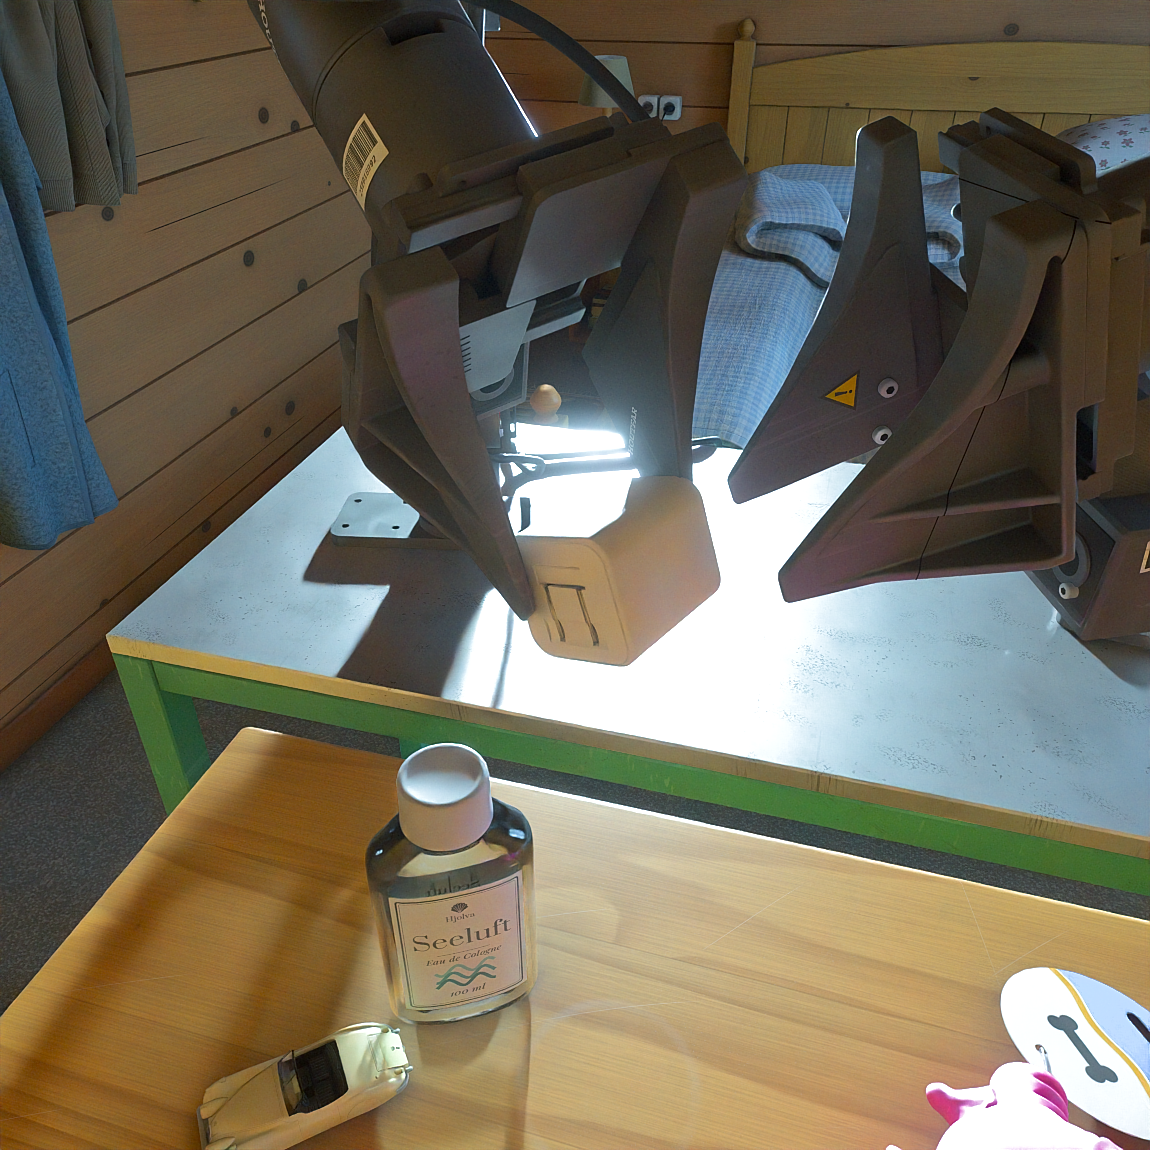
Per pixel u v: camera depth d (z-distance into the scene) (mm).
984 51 2751
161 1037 389
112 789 1666
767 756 560
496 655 639
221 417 2159
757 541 756
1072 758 559
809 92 2922
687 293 282
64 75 1512
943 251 2107
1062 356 231
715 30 2954
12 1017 397
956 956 418
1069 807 528
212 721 1806
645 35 3013
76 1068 379
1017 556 278
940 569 284
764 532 767
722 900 441
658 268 278
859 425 329
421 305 230
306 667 629
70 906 1470
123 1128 361
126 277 1816
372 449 314
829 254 2201
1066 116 2789
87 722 1806
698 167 254
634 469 857
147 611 681
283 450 2424
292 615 677
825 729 579
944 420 248
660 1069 377
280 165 2233
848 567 290
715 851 464
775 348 1791
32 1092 372
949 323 306
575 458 875
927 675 620
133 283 1836
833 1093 369
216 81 1980
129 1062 381
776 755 561
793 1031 390
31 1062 382
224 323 2119
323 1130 354
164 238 1899
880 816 556
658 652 640
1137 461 306
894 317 307
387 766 512
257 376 2268
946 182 2311
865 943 423
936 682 614
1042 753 562
